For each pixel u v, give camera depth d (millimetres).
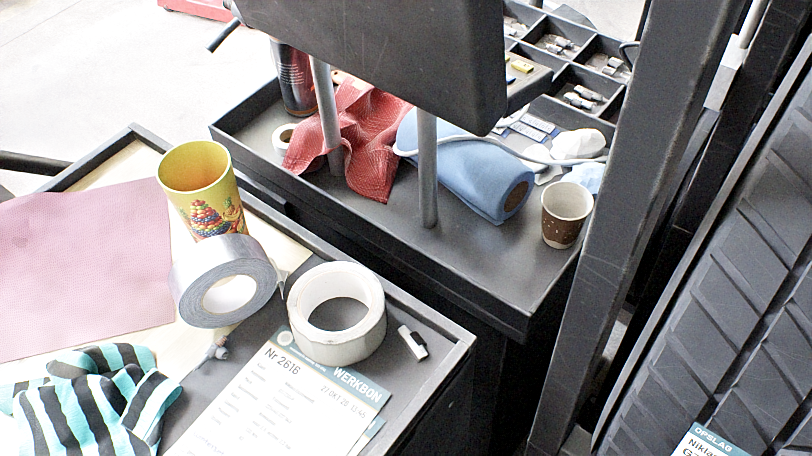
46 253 819
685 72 376
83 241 828
